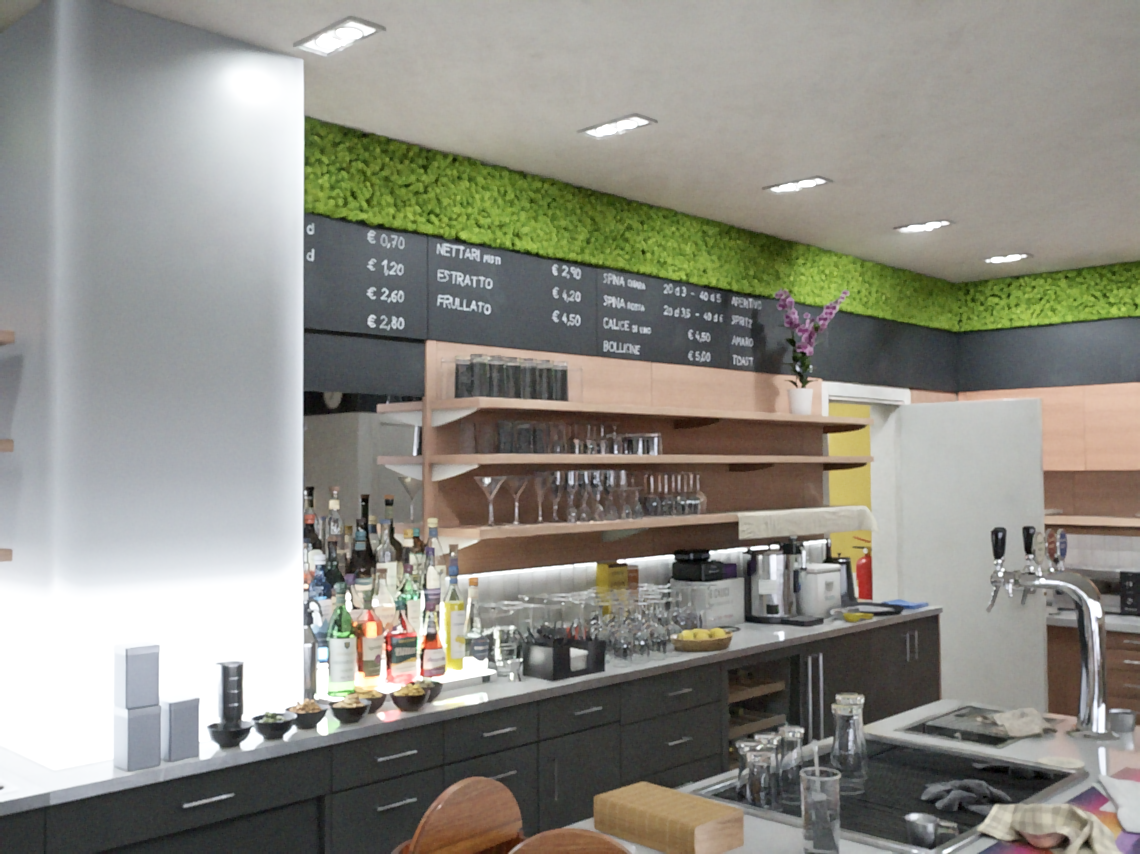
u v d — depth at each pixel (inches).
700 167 164.71
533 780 134.39
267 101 116.85
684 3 106.33
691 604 184.83
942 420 243.68
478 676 137.97
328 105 135.53
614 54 119.36
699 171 166.94
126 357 105.26
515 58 120.35
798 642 175.21
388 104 135.30
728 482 203.20
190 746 103.87
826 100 134.84
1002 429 233.94
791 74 125.80
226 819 106.85
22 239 107.19
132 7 106.45
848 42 116.39
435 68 123.21
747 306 208.69
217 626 111.16
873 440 257.44
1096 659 109.06
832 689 183.50
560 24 111.18
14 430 107.67
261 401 115.38
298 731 113.94
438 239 155.60
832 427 225.31
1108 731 108.68
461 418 157.97
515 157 158.78
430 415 153.97
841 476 302.02
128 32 106.28
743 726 170.05
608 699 144.37
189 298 109.98
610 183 173.68
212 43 112.52
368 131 146.09
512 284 165.53
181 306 109.36
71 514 101.20
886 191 179.86
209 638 110.51
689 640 160.28
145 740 100.15
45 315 102.87
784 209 192.04
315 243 141.17
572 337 174.46
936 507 244.32
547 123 143.17
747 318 208.59
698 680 157.99
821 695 177.82
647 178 170.81
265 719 110.38
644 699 149.48
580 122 142.84
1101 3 106.93
